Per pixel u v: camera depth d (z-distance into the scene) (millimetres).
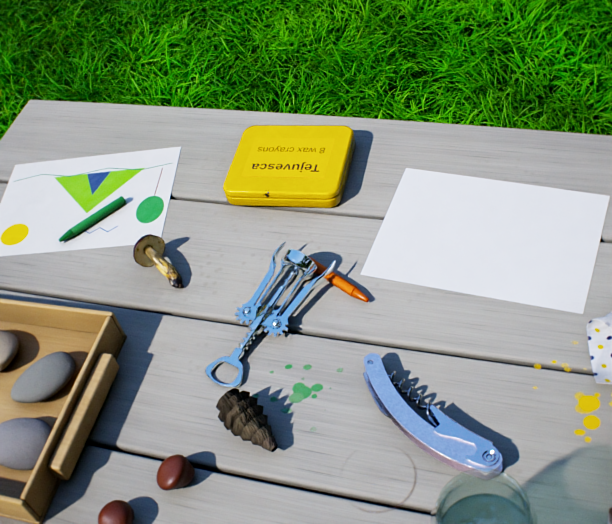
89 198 1017
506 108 2064
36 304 868
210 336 856
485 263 853
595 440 714
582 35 2175
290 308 843
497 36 2249
